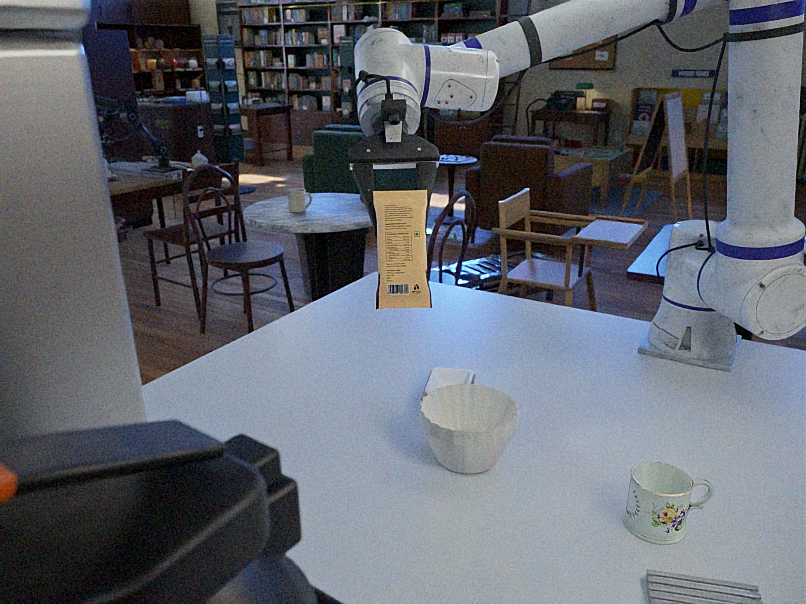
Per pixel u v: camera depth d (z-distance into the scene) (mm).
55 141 353
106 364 405
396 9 9247
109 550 258
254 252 3591
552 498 1088
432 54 1080
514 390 1431
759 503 1073
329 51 9982
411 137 1028
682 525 989
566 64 8548
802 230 1275
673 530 982
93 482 298
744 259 1294
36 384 369
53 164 355
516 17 8702
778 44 1143
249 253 3575
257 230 5818
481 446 1099
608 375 1494
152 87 11171
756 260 1282
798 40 1149
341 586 914
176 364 3356
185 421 1321
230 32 11210
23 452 251
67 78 353
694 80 7861
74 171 365
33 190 348
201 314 3668
